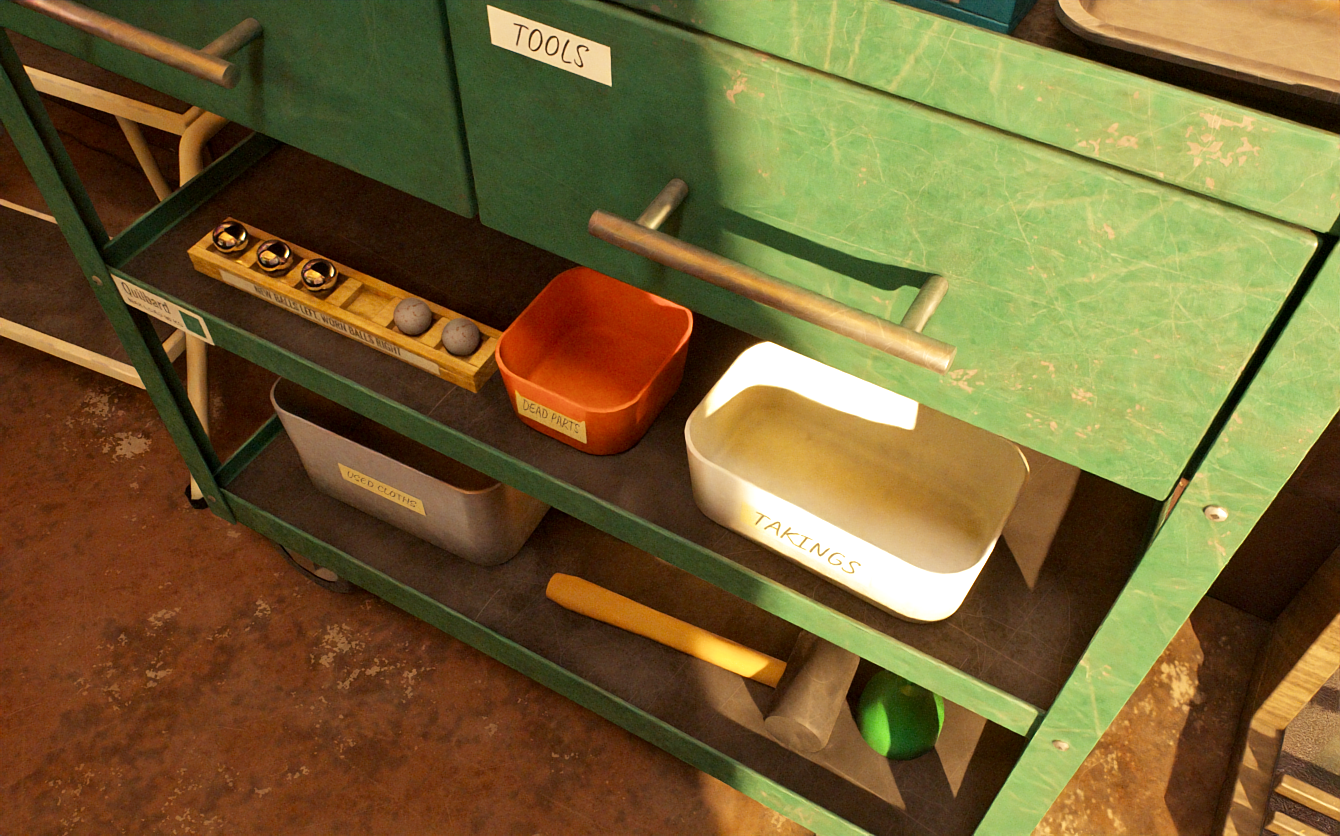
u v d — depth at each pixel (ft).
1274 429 1.399
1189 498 1.546
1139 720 3.848
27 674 3.856
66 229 2.721
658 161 1.617
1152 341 1.414
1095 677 1.931
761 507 2.276
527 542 3.516
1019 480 2.299
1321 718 3.707
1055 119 1.271
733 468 2.534
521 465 2.452
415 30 1.679
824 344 1.709
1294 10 1.409
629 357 2.738
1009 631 2.307
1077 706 2.017
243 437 4.512
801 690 3.030
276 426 3.742
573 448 2.574
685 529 2.442
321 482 3.533
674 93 1.516
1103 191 1.304
